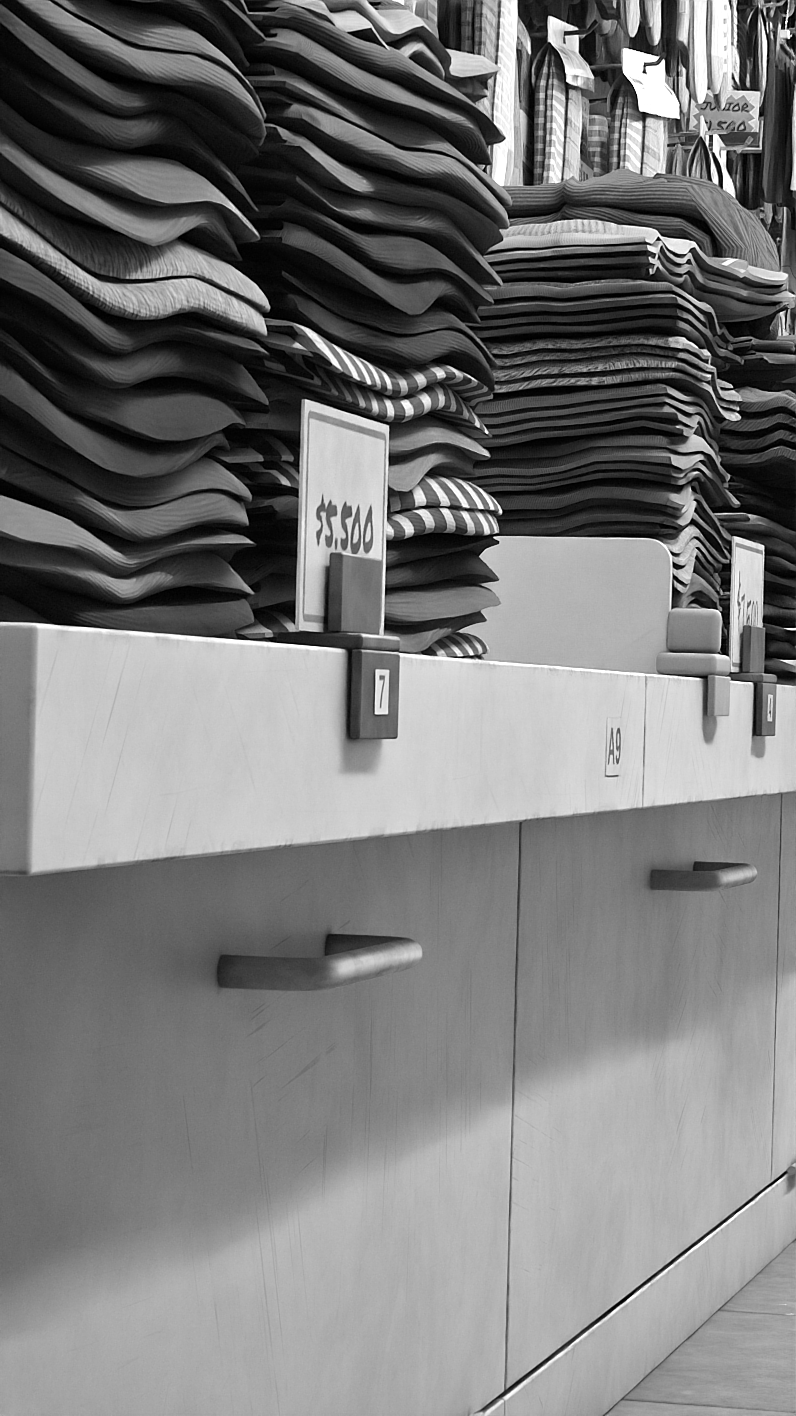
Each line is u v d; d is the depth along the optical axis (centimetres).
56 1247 105.0
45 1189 104.0
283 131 122.7
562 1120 173.1
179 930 115.3
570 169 424.6
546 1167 169.9
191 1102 117.0
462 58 145.3
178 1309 116.3
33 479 97.3
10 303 95.1
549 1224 170.9
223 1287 120.9
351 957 121.9
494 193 145.4
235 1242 122.1
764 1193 235.4
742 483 211.1
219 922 119.4
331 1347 134.2
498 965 159.1
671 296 181.5
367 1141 138.4
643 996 192.4
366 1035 137.8
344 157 131.7
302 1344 130.4
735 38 554.4
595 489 183.2
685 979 204.6
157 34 106.8
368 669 113.7
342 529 115.1
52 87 97.7
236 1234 122.2
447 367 140.1
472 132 141.8
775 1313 218.6
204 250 116.8
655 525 182.0
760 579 196.8
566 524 183.1
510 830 160.7
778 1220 241.3
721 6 468.9
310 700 109.2
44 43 95.4
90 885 107.0
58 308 96.3
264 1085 124.9
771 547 216.9
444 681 125.3
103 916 108.2
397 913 141.9
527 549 179.9
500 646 180.2
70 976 105.6
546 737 141.5
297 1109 129.0
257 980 119.0
